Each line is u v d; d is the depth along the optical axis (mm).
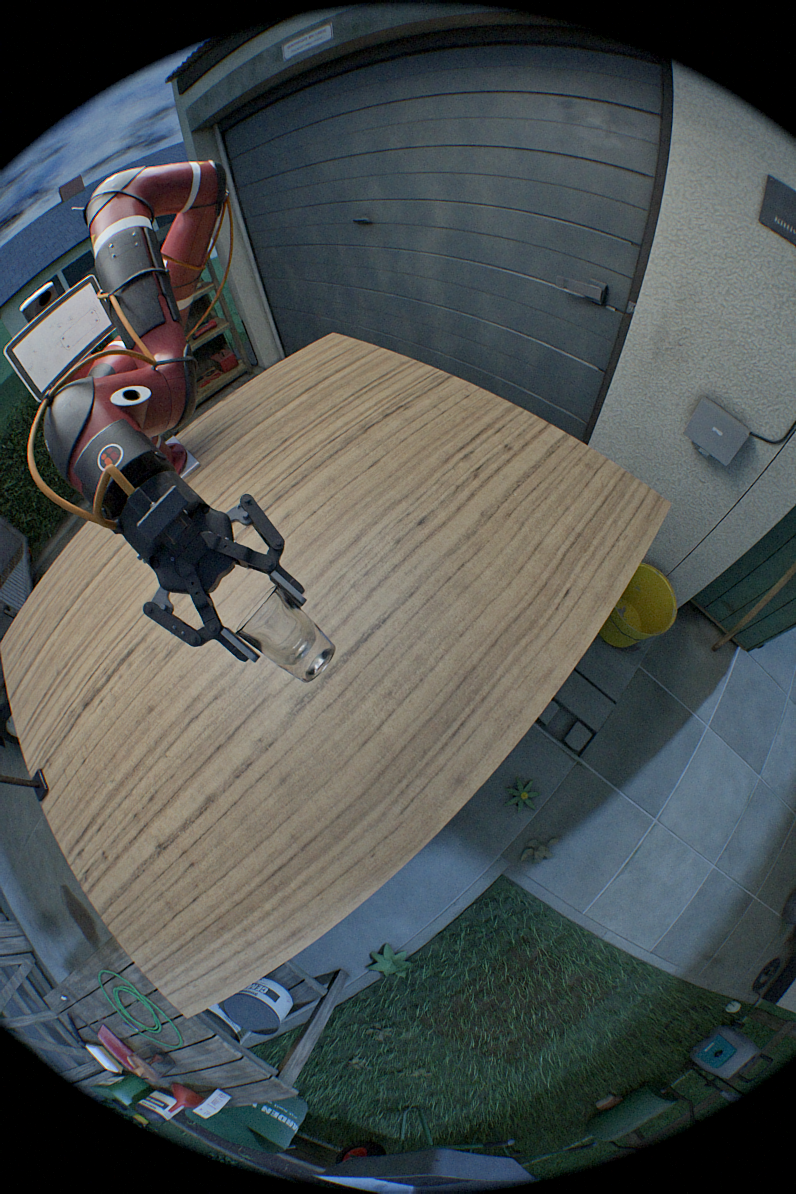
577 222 617
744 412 613
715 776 1109
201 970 350
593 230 613
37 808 1099
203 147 643
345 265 1303
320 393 885
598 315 852
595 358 990
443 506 702
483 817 1160
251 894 432
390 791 504
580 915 955
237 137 643
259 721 553
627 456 1032
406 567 652
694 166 192
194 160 710
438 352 1464
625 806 1121
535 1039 676
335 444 792
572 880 1025
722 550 959
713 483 839
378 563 658
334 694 568
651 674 1321
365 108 449
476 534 673
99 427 218
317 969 904
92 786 495
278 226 1238
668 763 1166
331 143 654
